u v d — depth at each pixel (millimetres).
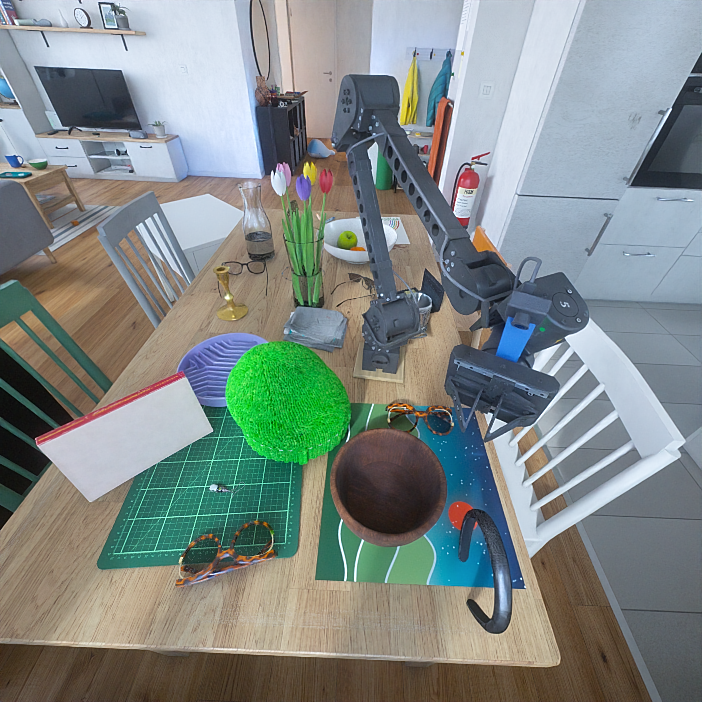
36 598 462
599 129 1670
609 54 1481
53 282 2399
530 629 455
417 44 3490
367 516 553
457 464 634
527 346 374
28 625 441
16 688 901
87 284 2394
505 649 439
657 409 575
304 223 828
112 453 552
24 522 534
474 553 521
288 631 445
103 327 2043
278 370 539
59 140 3888
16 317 820
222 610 459
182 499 566
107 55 3654
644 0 1366
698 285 2286
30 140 3909
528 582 496
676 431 542
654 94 1570
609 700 922
